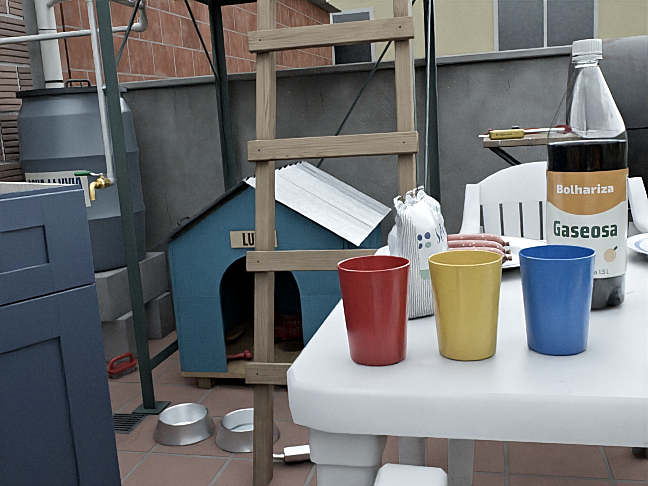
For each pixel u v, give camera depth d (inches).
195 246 96.08
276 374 71.66
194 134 128.17
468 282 26.10
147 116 129.64
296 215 91.82
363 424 25.01
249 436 80.78
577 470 71.96
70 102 109.04
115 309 112.76
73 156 109.05
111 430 50.62
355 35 70.97
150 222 133.64
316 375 26.59
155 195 132.31
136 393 100.64
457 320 26.63
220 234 94.87
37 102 109.53
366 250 69.88
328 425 25.35
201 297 97.38
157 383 104.09
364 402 24.84
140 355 92.82
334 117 121.46
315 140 71.58
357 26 70.95
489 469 73.28
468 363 26.79
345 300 27.12
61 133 108.56
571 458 74.45
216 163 128.27
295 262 71.61
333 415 25.22
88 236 48.11
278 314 116.19
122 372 108.43
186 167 129.75
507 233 70.52
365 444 26.18
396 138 69.56
